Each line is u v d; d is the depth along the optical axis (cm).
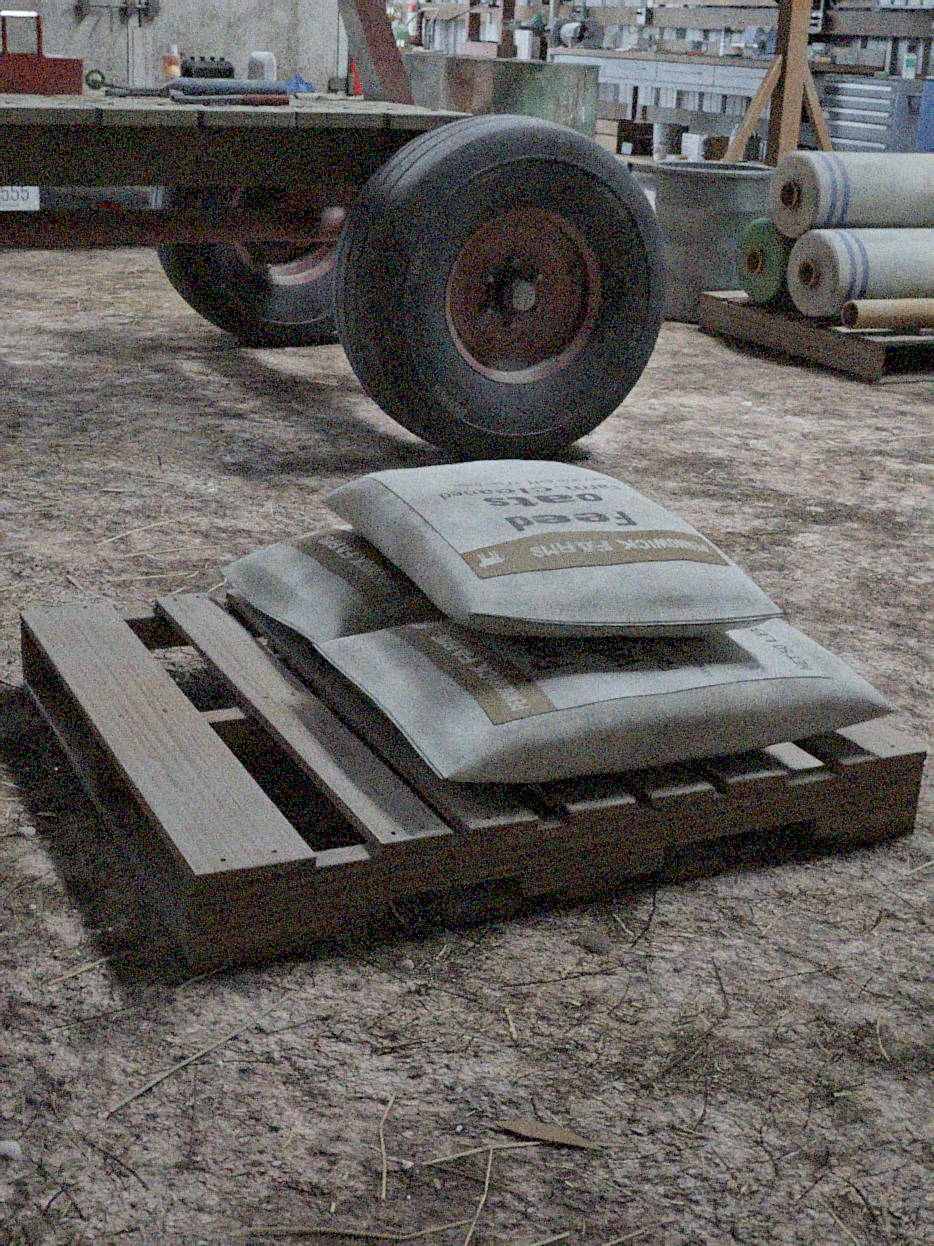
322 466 402.4
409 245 378.4
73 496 368.7
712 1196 154.5
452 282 396.7
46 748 242.4
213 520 355.6
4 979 184.1
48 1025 176.1
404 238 377.9
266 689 234.0
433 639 222.5
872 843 224.7
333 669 242.4
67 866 209.2
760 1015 183.9
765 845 222.9
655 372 532.7
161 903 198.0
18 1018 177.1
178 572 320.8
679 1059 174.6
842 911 206.7
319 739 218.6
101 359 515.4
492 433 402.1
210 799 200.4
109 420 438.7
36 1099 163.3
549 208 393.4
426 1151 159.1
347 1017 180.2
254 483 385.2
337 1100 166.1
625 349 410.6
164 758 210.8
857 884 213.6
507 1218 150.5
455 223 381.4
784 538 361.1
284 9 735.5
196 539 342.2
